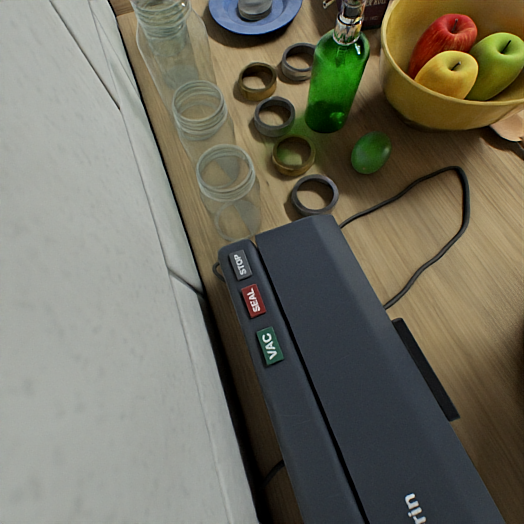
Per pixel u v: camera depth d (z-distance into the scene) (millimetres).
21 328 79
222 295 380
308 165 428
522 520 289
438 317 354
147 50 550
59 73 178
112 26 514
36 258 94
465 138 440
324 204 418
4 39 130
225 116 487
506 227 388
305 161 446
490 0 417
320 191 426
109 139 226
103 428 97
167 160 463
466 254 379
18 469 66
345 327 275
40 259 96
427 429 246
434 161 430
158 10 585
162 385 152
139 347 141
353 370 261
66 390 87
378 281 373
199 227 418
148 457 118
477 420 317
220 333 363
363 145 390
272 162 450
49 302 93
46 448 75
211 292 382
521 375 329
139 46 554
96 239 138
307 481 234
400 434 244
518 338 342
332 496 230
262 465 314
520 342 341
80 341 100
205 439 192
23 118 120
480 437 312
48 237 104
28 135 118
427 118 378
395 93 384
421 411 253
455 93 375
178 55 541
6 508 62
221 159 458
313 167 441
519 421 315
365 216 407
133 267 170
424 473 235
